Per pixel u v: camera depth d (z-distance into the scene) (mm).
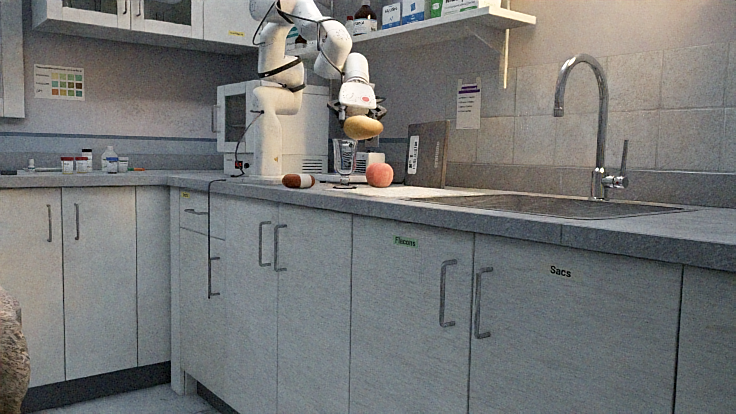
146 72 3023
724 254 818
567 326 1036
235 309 2052
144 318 2476
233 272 2054
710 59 1425
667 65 1504
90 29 2651
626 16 1591
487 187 1958
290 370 1777
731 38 1395
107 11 2871
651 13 1539
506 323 1140
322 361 1641
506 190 1899
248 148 2248
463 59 2045
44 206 2218
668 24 1506
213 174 2666
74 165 2836
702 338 863
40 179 2185
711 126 1428
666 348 904
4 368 1531
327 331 1617
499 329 1154
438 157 1847
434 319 1293
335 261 1576
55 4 2455
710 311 853
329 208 1554
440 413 1288
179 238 2434
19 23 2643
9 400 1552
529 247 1093
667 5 1507
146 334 2486
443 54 2118
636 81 1567
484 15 1694
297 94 2088
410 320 1353
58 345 2284
